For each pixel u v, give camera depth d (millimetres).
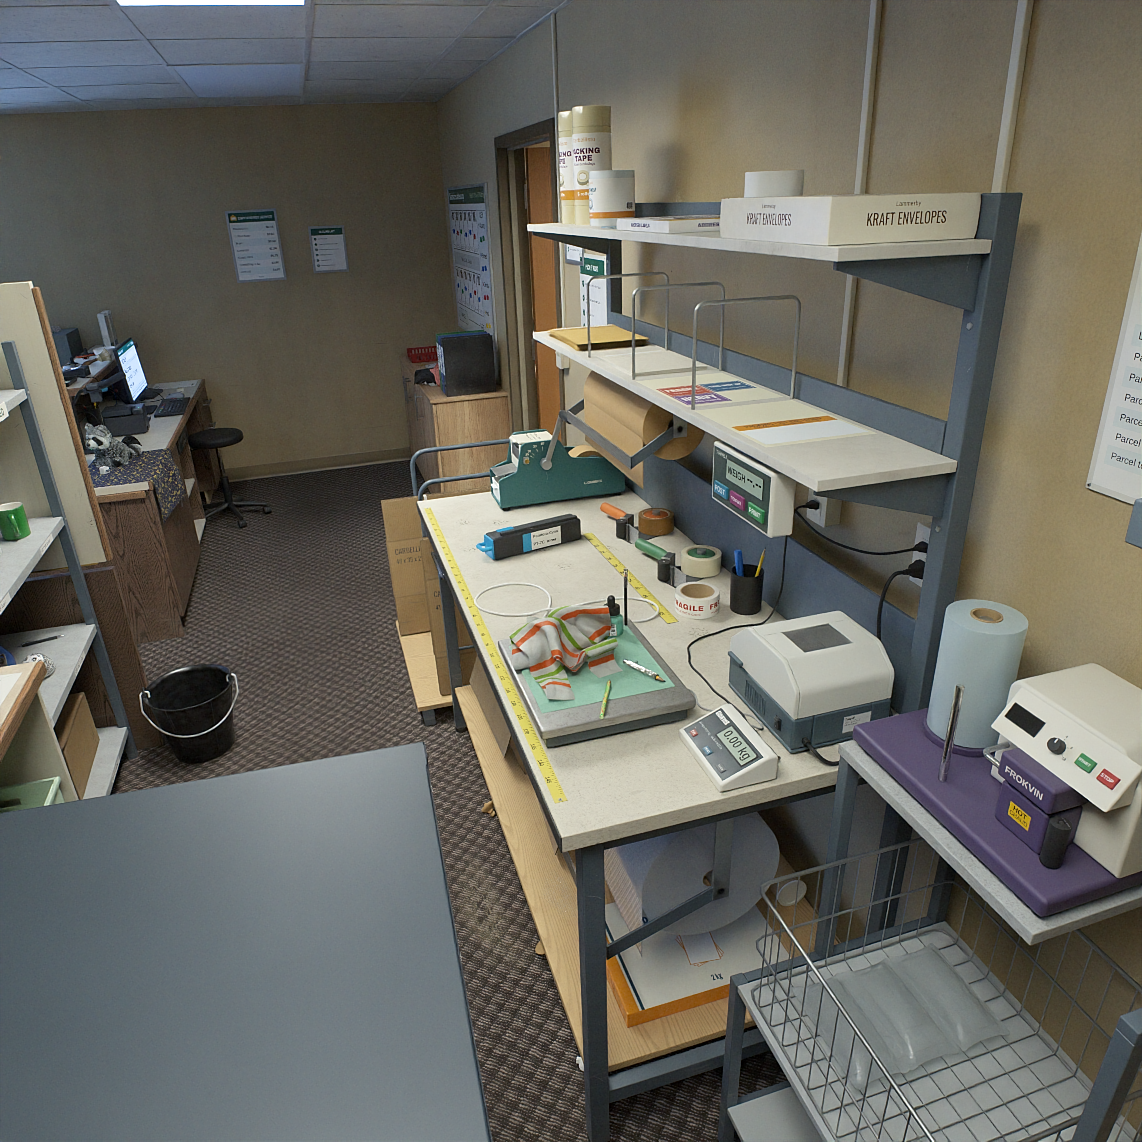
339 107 5327
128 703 2977
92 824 788
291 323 5756
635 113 2457
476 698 2932
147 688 2950
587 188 2210
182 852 750
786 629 1524
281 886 709
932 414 1452
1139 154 1015
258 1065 558
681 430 1986
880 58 1430
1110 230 1071
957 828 1118
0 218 5026
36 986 621
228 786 835
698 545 2196
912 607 1587
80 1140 513
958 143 1294
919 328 1449
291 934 661
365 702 3298
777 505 1356
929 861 1651
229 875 722
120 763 2984
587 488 2690
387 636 3793
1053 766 1033
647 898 1730
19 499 2606
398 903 687
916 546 1452
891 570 1632
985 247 1134
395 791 819
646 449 1979
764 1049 1737
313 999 605
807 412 1567
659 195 2388
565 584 2128
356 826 775
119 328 5457
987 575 1384
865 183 1520
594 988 1496
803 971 1501
